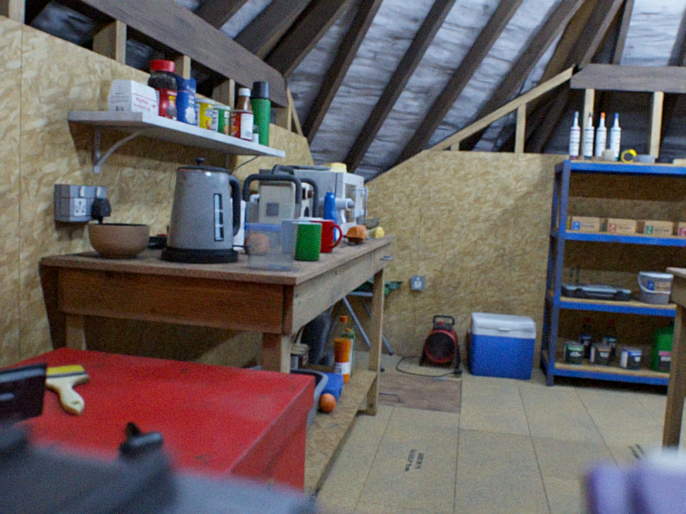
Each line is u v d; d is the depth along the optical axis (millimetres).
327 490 2118
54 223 1417
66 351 1295
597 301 3410
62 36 1937
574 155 3611
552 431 2779
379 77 3486
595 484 233
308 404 1172
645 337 3738
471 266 3923
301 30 2950
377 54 3341
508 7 3260
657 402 3268
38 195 1357
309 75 3309
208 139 1801
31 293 1354
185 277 1325
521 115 3806
